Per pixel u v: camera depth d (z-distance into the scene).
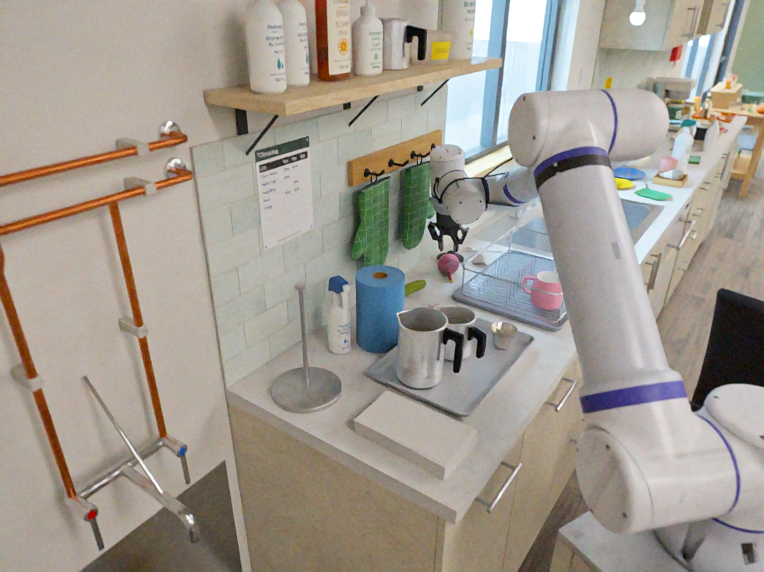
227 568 1.624
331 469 1.273
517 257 2.040
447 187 1.593
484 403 1.363
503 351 1.555
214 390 1.387
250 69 1.084
